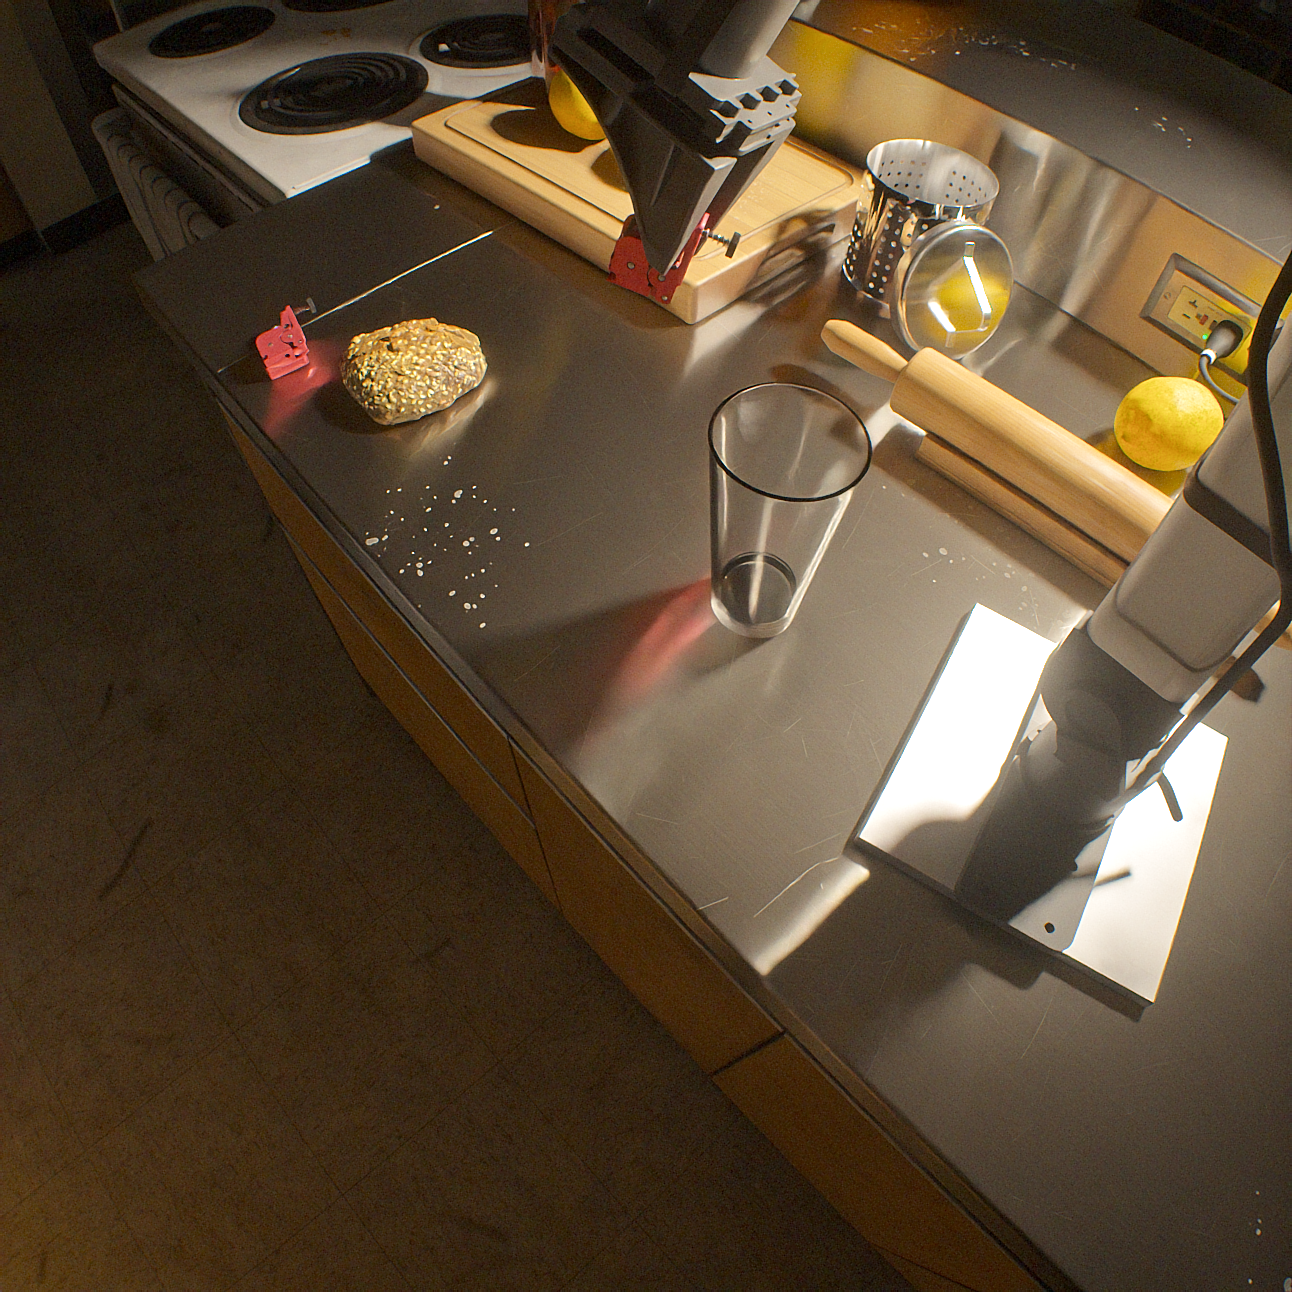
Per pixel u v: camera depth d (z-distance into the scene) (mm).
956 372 586
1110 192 633
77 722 1472
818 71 770
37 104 1953
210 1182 1088
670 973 789
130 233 2336
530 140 789
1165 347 680
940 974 431
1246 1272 346
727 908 448
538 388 654
